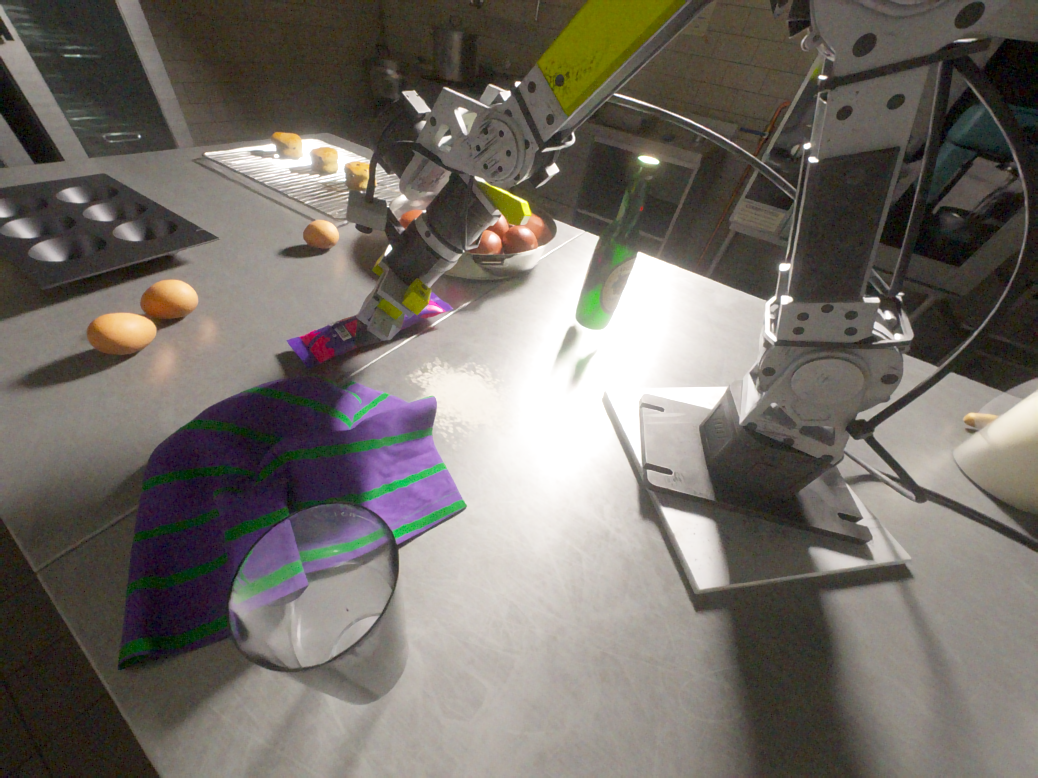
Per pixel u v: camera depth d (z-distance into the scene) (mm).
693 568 312
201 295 499
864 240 224
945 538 377
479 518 329
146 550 273
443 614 274
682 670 268
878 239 224
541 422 417
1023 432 396
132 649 226
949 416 522
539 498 350
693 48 2002
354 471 302
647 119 1775
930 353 2032
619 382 483
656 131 1902
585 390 464
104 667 230
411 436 356
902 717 265
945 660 296
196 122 2309
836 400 278
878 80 190
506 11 2402
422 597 280
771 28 1812
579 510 347
